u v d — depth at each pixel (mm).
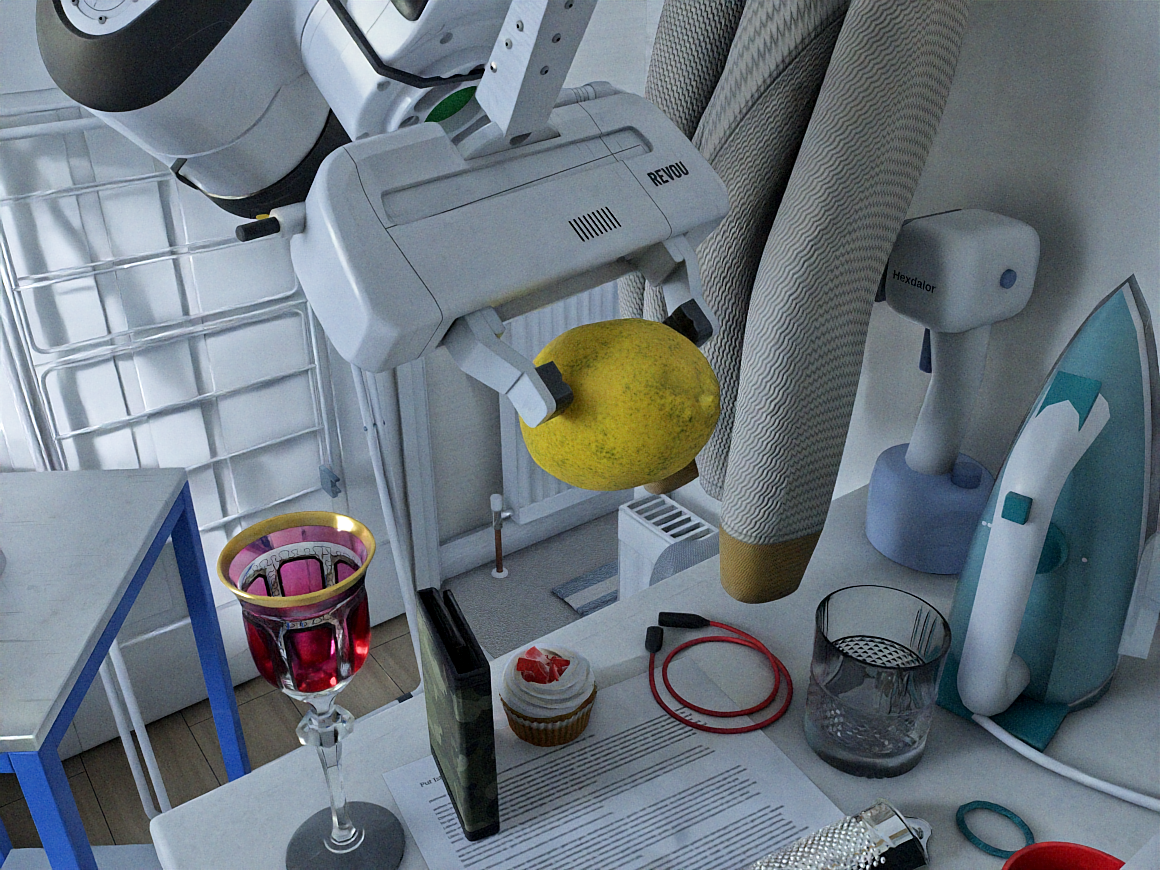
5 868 1263
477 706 552
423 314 358
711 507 1245
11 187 1452
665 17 728
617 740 672
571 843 598
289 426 1881
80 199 1519
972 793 629
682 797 628
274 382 1828
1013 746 651
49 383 1586
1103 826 604
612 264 451
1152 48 692
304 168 514
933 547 820
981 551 685
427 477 2171
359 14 392
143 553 982
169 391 1709
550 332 2147
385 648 2132
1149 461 645
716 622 770
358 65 400
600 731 679
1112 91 722
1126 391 612
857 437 1018
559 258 398
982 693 637
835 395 707
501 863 585
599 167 432
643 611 795
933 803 622
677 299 445
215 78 421
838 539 882
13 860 1274
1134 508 640
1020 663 682
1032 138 781
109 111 419
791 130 665
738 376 734
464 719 552
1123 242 746
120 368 1651
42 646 842
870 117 628
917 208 884
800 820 611
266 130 470
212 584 1900
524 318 2091
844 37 628
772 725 683
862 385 993
